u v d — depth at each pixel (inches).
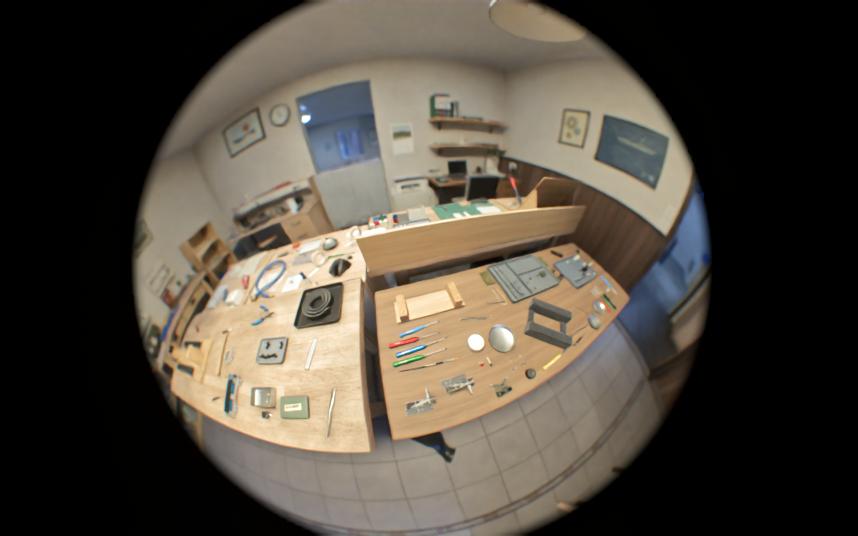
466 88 55.66
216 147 32.24
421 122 66.62
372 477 17.93
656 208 16.82
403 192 78.71
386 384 14.84
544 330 16.01
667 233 14.29
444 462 21.36
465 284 24.75
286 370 12.04
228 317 16.20
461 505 11.29
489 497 11.89
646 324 30.58
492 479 15.95
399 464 21.22
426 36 25.41
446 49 35.03
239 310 17.48
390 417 12.26
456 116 60.75
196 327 12.64
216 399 6.36
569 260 26.79
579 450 13.64
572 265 25.66
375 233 19.15
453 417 11.99
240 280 26.04
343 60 33.63
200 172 33.28
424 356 16.77
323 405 10.08
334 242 32.78
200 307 37.33
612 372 25.92
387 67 42.30
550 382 31.55
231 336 13.80
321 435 7.98
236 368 10.64
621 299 17.84
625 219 30.14
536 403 28.46
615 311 16.63
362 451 7.48
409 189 77.71
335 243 32.42
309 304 17.45
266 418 7.42
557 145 47.67
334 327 16.20
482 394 13.38
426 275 52.96
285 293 22.73
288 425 7.90
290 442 6.67
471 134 75.61
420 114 63.46
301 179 65.44
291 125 48.33
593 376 28.08
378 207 89.11
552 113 41.08
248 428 5.95
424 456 22.83
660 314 29.01
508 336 17.80
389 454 23.15
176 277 23.74
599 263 44.93
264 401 8.93
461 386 13.35
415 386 14.63
